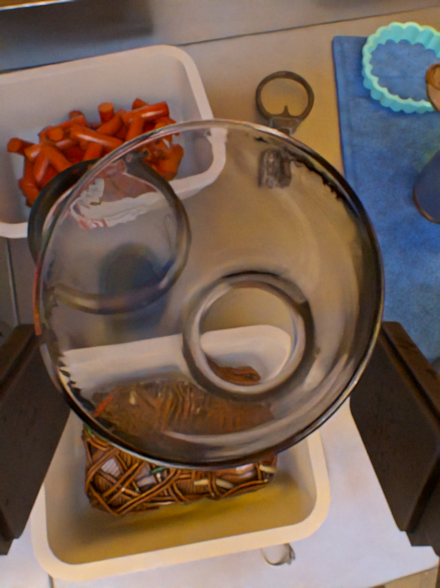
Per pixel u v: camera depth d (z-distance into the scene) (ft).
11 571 0.929
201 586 0.944
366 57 1.253
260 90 1.234
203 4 1.184
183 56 1.088
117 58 1.074
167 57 1.095
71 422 0.988
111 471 0.921
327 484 0.852
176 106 1.222
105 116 1.120
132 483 0.913
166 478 0.908
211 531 0.853
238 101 1.264
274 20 1.295
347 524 0.993
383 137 1.247
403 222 1.182
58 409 0.339
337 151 1.242
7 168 1.115
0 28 1.111
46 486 0.829
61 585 0.928
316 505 0.841
